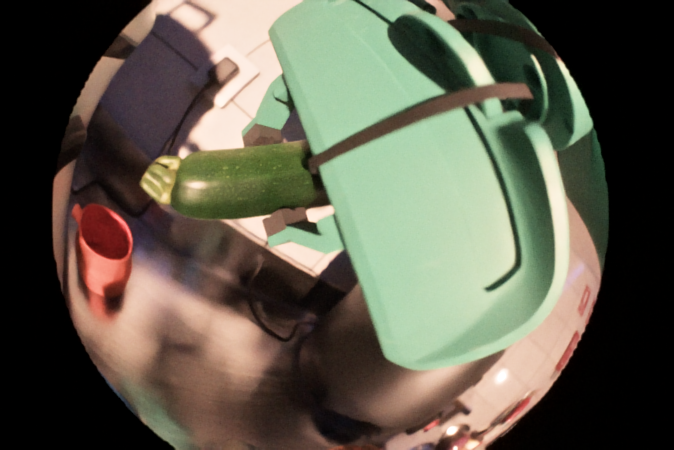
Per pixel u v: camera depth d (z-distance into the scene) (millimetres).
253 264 358
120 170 173
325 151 65
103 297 76
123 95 131
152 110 189
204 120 249
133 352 72
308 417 164
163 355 108
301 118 72
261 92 272
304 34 66
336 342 244
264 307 364
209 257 312
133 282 141
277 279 397
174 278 223
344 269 516
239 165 81
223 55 198
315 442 116
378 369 186
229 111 263
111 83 88
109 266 84
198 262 305
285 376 226
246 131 102
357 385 185
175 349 130
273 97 91
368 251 61
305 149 102
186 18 120
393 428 144
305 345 300
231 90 234
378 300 61
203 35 168
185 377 108
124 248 138
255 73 238
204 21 148
